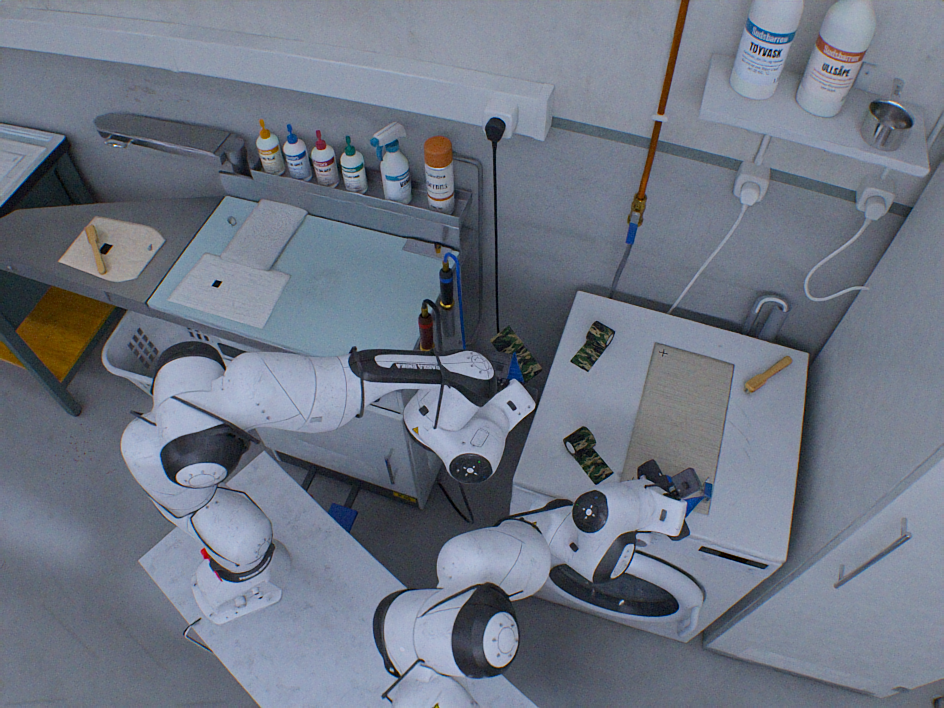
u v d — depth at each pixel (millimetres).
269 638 1429
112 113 1908
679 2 1206
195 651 2103
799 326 1762
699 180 1513
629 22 1272
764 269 1652
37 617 2147
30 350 2246
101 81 1885
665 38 1273
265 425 978
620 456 1535
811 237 1524
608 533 1147
